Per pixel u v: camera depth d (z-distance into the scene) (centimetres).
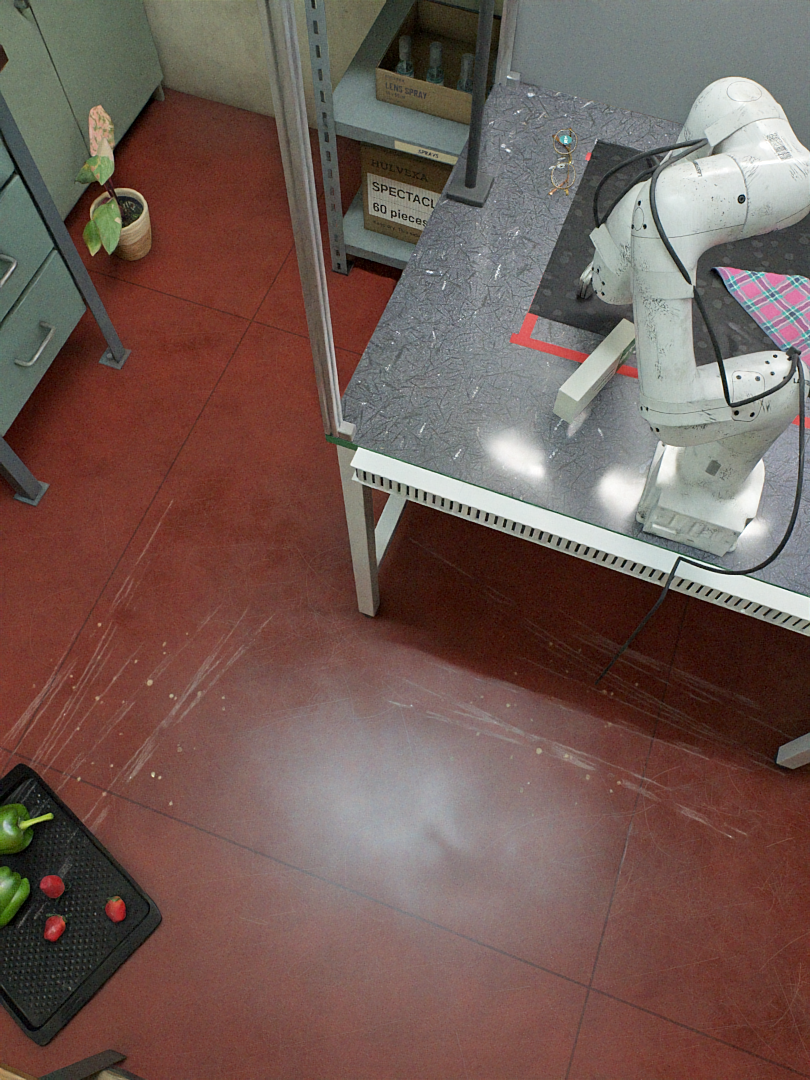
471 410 119.4
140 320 219.5
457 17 188.0
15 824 163.0
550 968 159.1
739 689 180.6
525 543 194.2
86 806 170.7
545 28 136.5
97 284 224.2
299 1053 153.4
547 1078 152.0
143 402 209.4
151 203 235.7
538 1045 154.0
